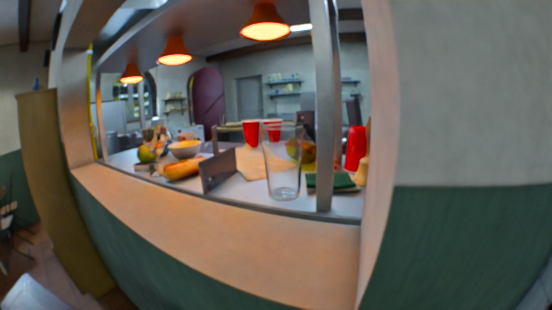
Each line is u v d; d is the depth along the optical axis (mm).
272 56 4787
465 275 77
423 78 78
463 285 78
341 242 241
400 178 94
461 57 64
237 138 3018
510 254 54
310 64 4470
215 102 4255
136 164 619
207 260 216
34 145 471
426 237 90
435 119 79
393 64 91
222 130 2633
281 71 4792
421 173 88
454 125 75
